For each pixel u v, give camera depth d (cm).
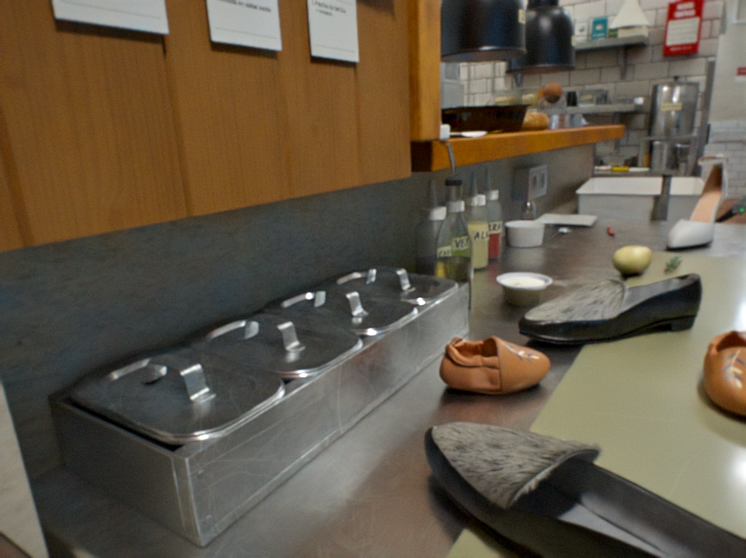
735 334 54.1
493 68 389.1
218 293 58.5
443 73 617.9
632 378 55.9
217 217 57.1
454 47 114.3
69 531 37.5
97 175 35.6
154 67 38.2
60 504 40.4
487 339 56.9
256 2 44.9
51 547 38.1
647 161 337.9
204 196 43.2
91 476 42.2
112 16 34.8
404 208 90.5
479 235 99.3
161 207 40.0
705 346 63.0
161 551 35.3
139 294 50.4
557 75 370.0
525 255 111.8
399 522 37.0
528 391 54.4
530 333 64.7
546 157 157.4
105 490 41.4
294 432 42.3
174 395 41.8
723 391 48.0
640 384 54.6
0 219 31.2
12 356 41.7
